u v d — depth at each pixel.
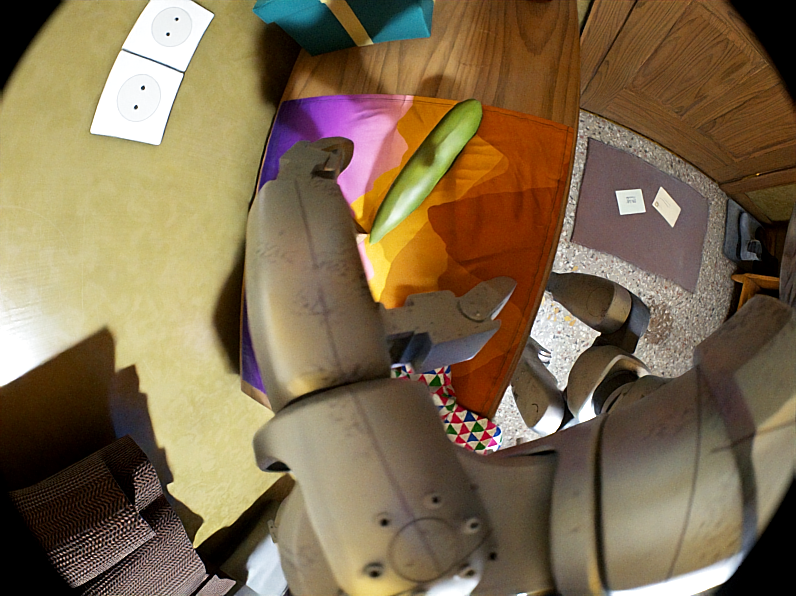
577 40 0.165
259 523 0.465
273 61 0.257
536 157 0.212
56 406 0.092
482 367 0.257
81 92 0.065
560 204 0.212
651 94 0.466
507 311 0.242
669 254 0.762
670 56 0.260
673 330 0.791
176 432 0.271
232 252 0.332
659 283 0.802
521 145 0.214
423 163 0.211
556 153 0.204
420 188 0.221
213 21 0.145
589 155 0.830
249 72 0.234
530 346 0.697
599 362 0.312
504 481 0.051
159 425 0.240
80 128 0.083
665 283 0.790
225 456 0.385
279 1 0.145
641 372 0.273
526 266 0.231
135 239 0.185
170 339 0.256
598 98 0.670
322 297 0.065
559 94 0.191
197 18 0.122
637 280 0.843
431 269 0.259
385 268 0.273
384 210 0.237
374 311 0.074
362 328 0.068
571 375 0.372
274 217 0.070
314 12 0.174
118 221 0.160
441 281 0.258
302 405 0.052
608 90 0.593
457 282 0.253
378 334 0.071
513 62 0.198
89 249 0.134
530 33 0.182
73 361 0.123
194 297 0.285
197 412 0.313
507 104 0.211
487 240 0.239
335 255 0.071
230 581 0.204
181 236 0.244
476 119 0.193
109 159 0.127
